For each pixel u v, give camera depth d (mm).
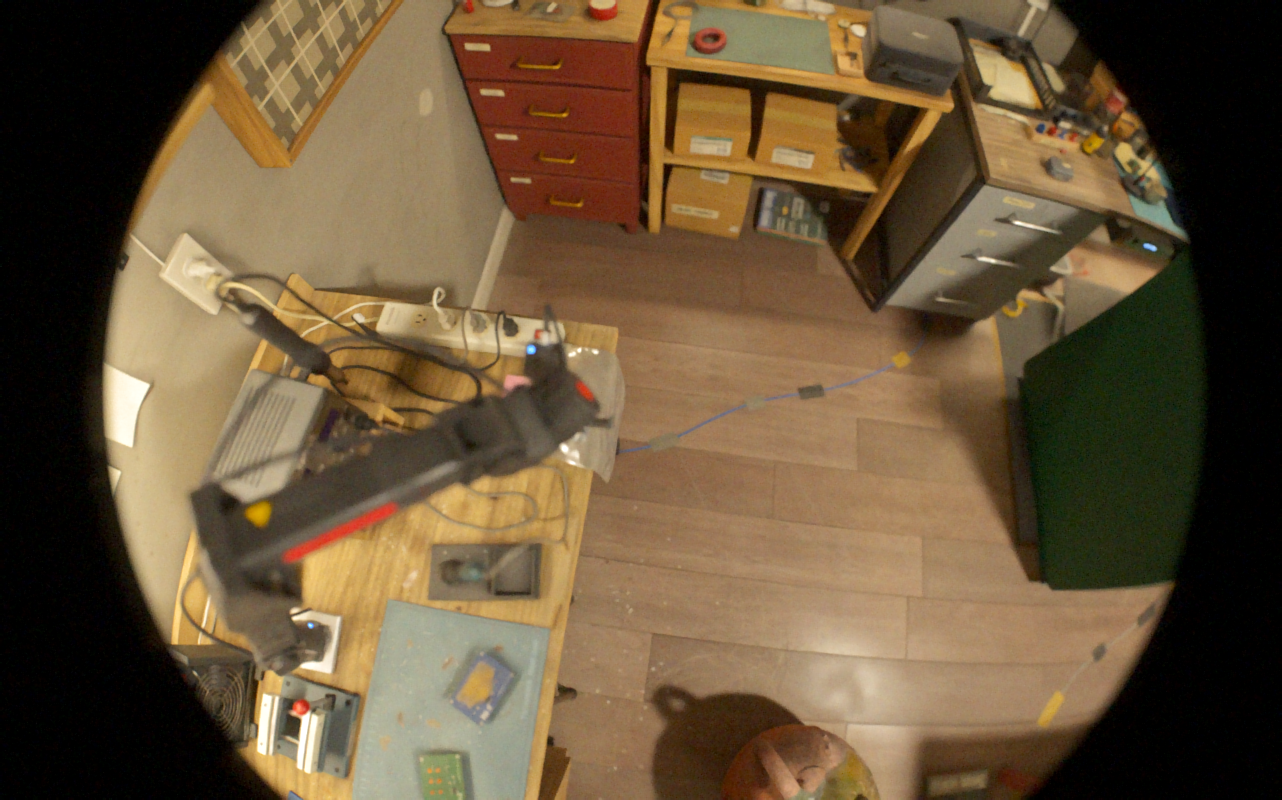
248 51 558
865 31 1263
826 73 1193
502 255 1847
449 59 1229
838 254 1887
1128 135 1190
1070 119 1167
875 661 1366
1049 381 1502
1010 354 1749
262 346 759
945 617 1412
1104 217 1171
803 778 971
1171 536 947
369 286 1075
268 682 622
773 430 1620
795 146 1455
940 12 1283
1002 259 1424
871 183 1537
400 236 1168
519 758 606
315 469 588
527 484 744
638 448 1584
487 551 696
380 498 379
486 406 449
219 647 585
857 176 1546
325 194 878
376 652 647
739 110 1481
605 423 619
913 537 1501
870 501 1540
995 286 1552
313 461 582
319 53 707
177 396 617
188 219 589
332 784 576
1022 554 1482
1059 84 1256
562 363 568
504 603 682
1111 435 1217
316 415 574
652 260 1854
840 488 1554
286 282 817
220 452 327
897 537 1500
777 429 1622
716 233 1891
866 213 1643
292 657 535
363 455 391
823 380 1690
